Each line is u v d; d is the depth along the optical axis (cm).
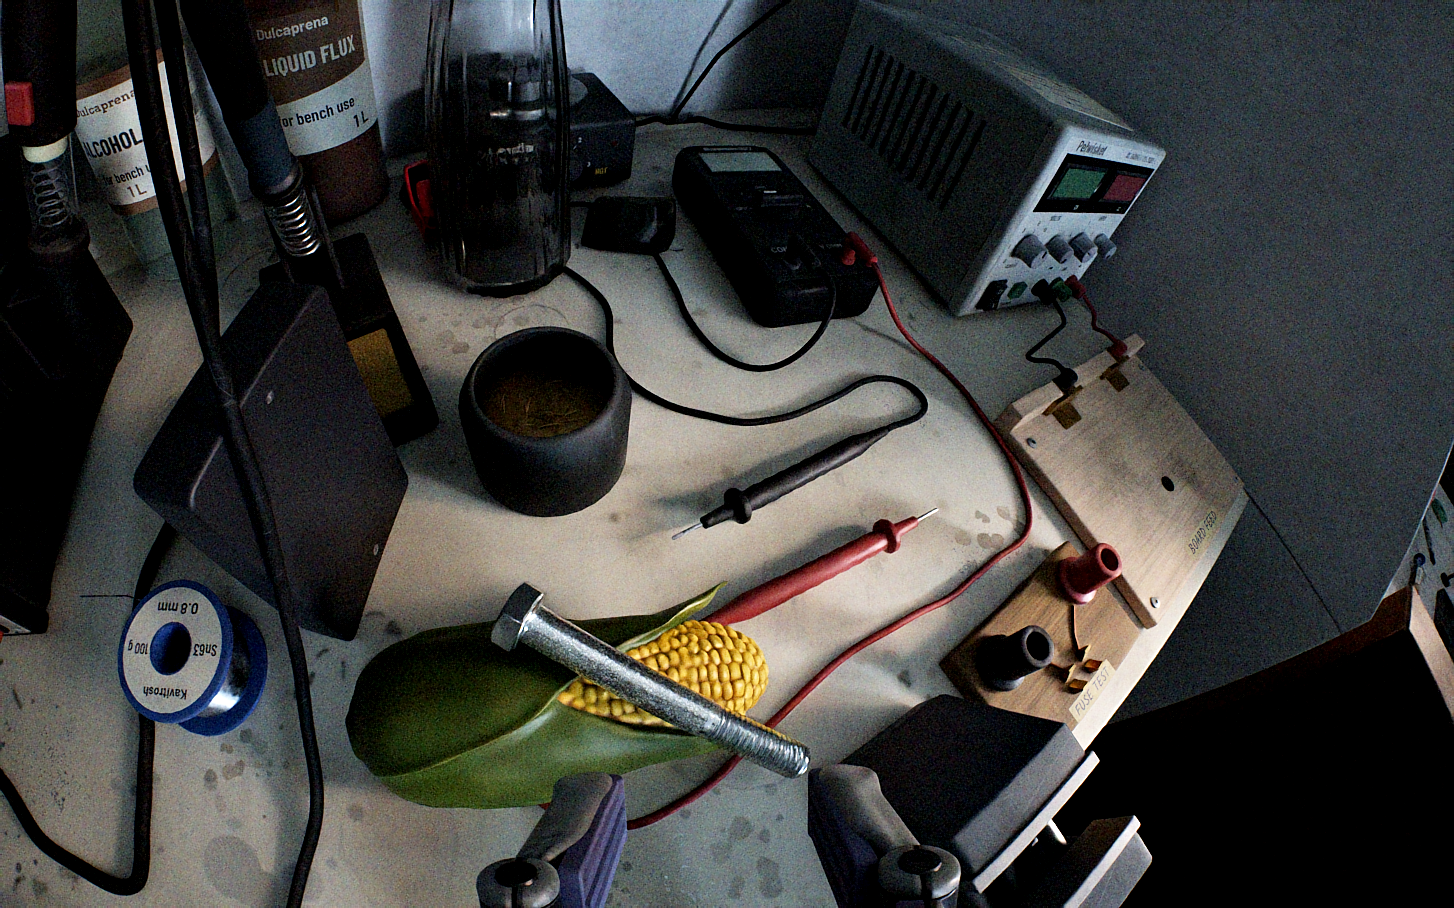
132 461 20.4
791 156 48.2
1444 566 39.5
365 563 19.7
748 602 22.5
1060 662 23.1
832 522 26.8
